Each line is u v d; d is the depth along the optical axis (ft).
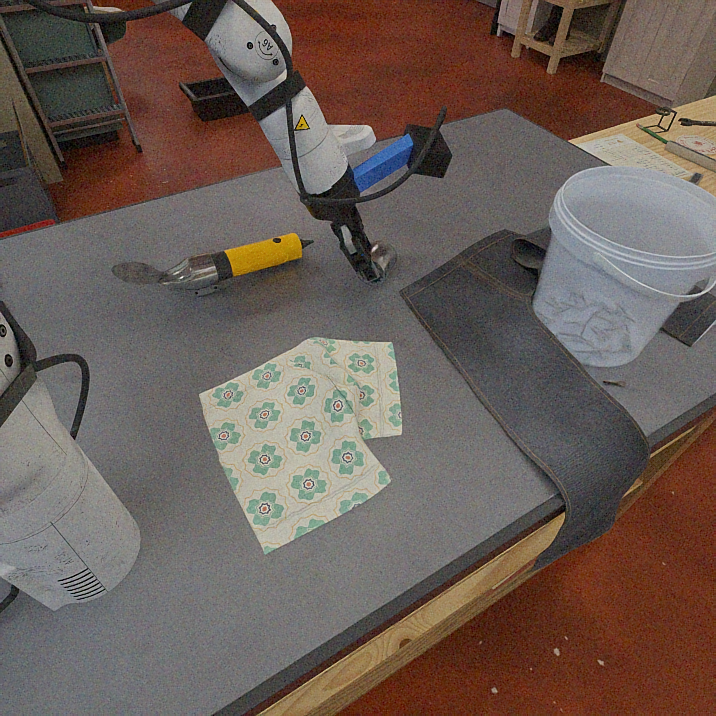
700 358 2.185
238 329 2.254
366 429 1.904
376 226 2.804
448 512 1.698
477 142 3.499
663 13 10.336
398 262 2.594
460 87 11.724
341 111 10.739
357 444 1.804
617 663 3.989
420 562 1.586
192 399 1.992
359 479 1.761
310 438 1.857
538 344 2.157
